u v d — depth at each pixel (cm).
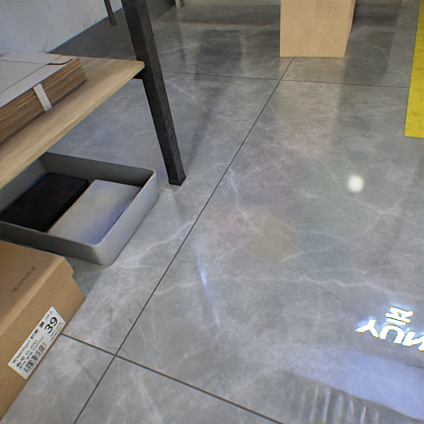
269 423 39.9
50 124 43.4
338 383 41.9
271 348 45.6
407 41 103.9
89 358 47.6
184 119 88.3
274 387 42.4
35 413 43.6
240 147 77.3
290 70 100.1
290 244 57.0
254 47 114.4
